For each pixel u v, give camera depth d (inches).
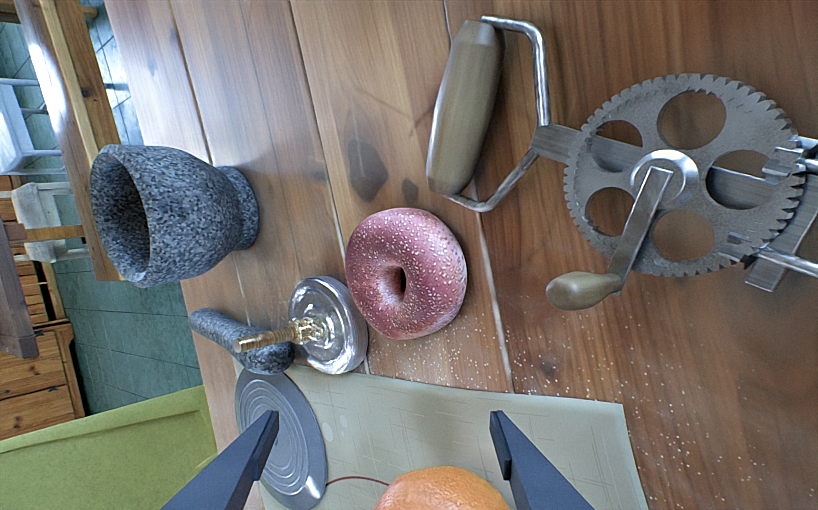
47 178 177.34
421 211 13.47
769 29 8.51
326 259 17.44
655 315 10.44
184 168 17.90
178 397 87.33
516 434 8.25
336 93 15.52
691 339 10.09
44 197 117.14
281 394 20.61
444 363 14.65
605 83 10.26
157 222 16.99
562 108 10.92
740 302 9.43
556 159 10.48
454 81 11.28
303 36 16.02
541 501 6.79
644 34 9.67
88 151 89.85
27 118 177.03
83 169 92.19
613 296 10.93
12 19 121.80
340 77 15.27
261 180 19.16
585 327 11.50
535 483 7.13
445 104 11.50
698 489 10.61
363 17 14.22
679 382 10.40
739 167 9.06
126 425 83.07
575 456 12.29
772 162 7.75
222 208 18.30
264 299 20.70
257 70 17.94
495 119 12.03
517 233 12.20
